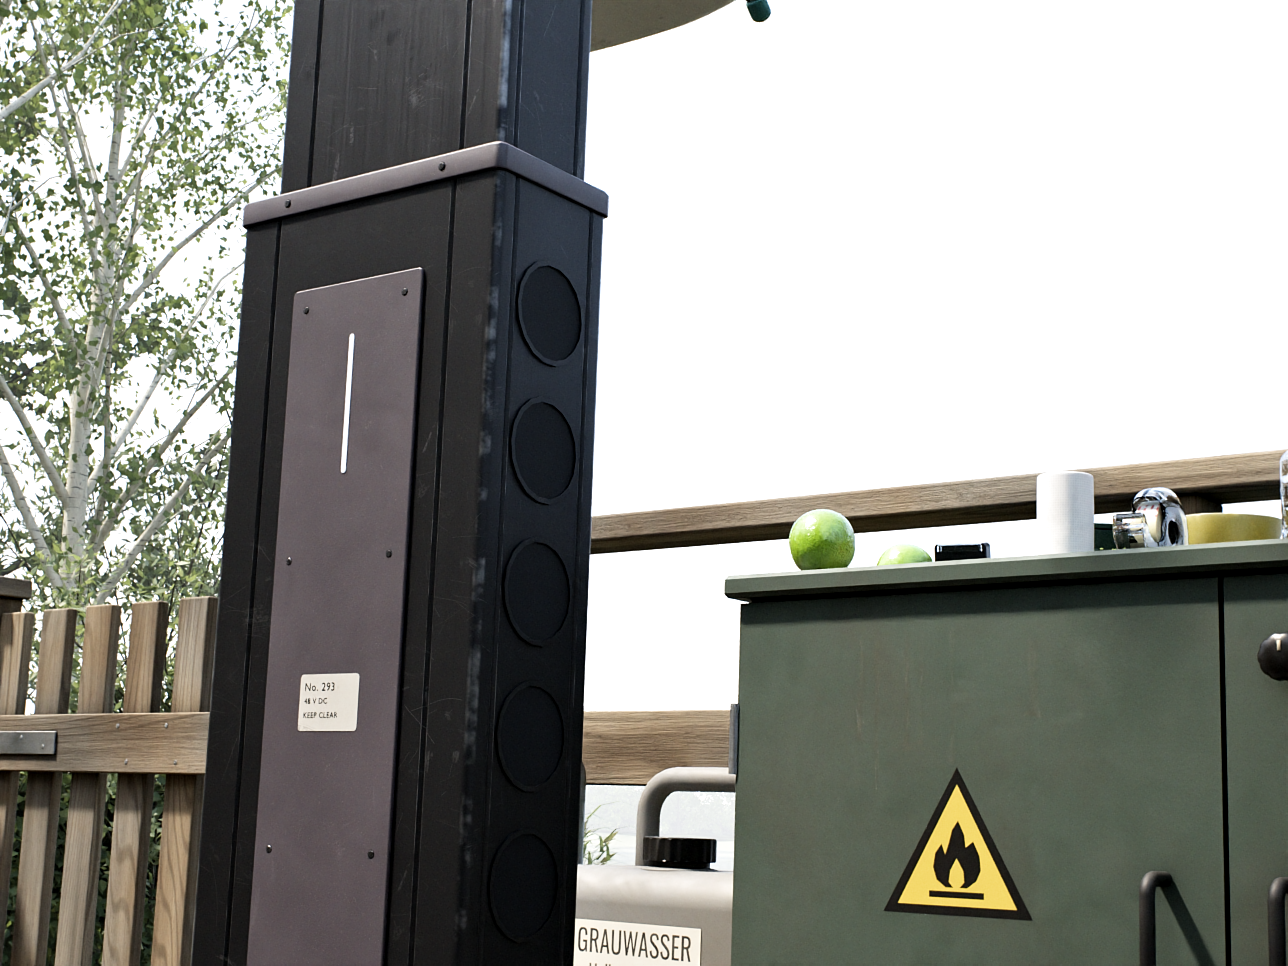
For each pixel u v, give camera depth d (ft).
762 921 4.975
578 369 3.510
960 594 4.764
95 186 51.644
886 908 4.748
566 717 3.400
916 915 4.693
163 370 59.334
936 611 4.799
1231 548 4.306
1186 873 4.281
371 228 3.541
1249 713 4.251
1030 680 4.603
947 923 4.636
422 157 3.556
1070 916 4.439
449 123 3.527
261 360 3.667
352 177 3.593
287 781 3.419
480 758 3.198
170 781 8.958
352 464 3.455
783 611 5.096
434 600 3.284
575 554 3.467
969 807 4.649
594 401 3.544
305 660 3.443
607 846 58.704
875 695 4.872
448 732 3.213
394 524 3.364
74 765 9.336
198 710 8.914
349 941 3.261
